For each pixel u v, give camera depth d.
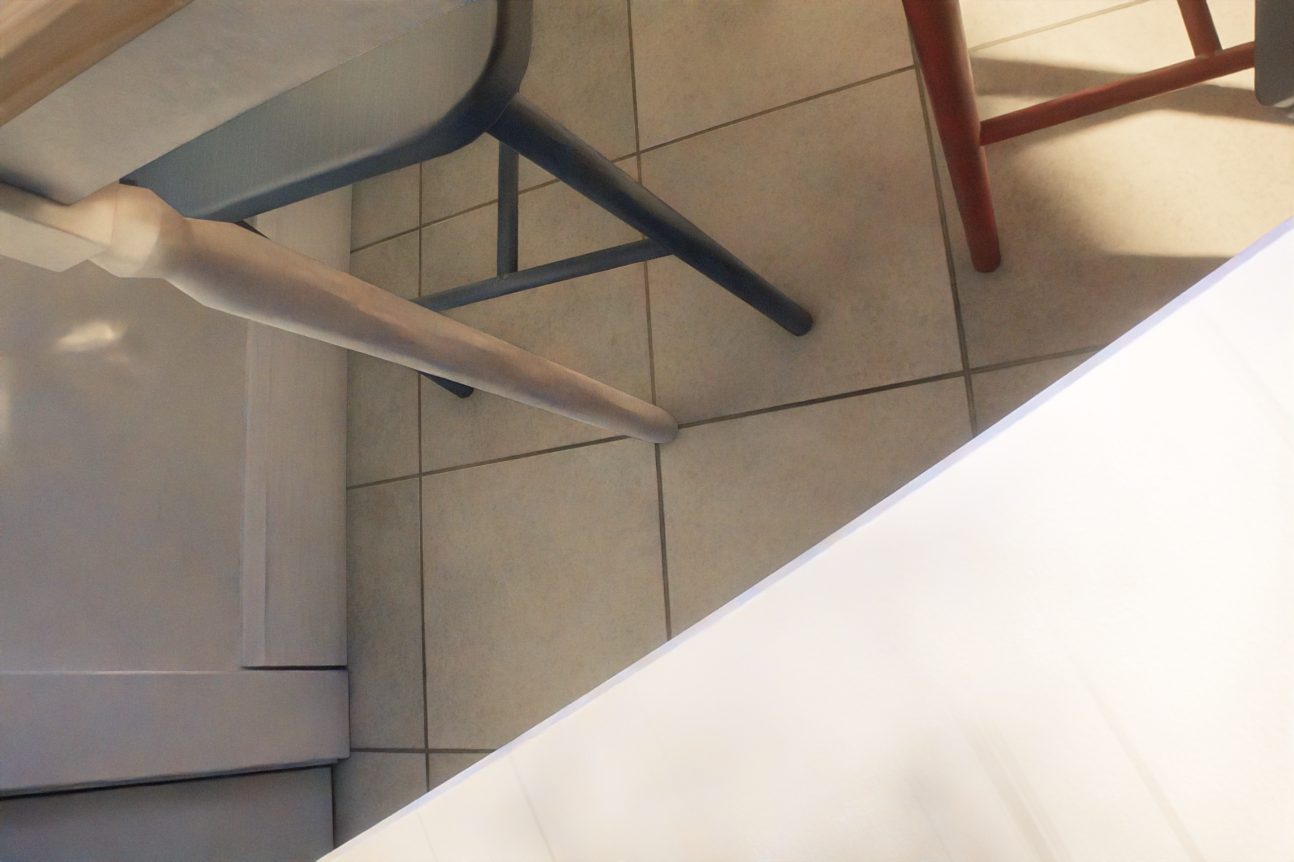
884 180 0.917
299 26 0.331
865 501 0.873
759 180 0.982
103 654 0.890
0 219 0.417
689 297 0.997
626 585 0.974
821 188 0.947
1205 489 0.092
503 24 0.563
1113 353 0.099
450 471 1.108
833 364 0.910
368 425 1.184
